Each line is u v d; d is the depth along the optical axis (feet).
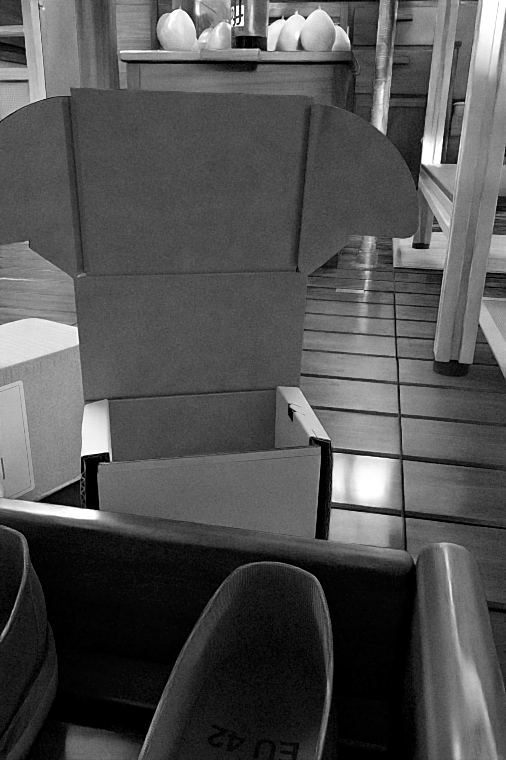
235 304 1.522
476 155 2.578
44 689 1.022
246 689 0.997
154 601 1.147
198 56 4.792
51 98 1.202
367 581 1.046
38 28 5.403
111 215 1.357
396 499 1.925
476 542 1.730
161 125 1.281
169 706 0.828
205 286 1.486
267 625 1.052
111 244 1.391
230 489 1.369
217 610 0.960
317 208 1.435
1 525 1.059
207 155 1.331
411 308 4.036
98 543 1.125
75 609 1.190
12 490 1.781
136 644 1.192
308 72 4.737
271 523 1.425
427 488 1.989
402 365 3.040
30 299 4.050
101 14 4.915
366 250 5.211
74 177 1.300
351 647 1.099
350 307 4.033
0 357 1.728
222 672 1.013
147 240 1.402
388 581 1.038
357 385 2.790
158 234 1.400
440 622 0.878
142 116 1.265
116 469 1.293
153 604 1.150
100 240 1.381
